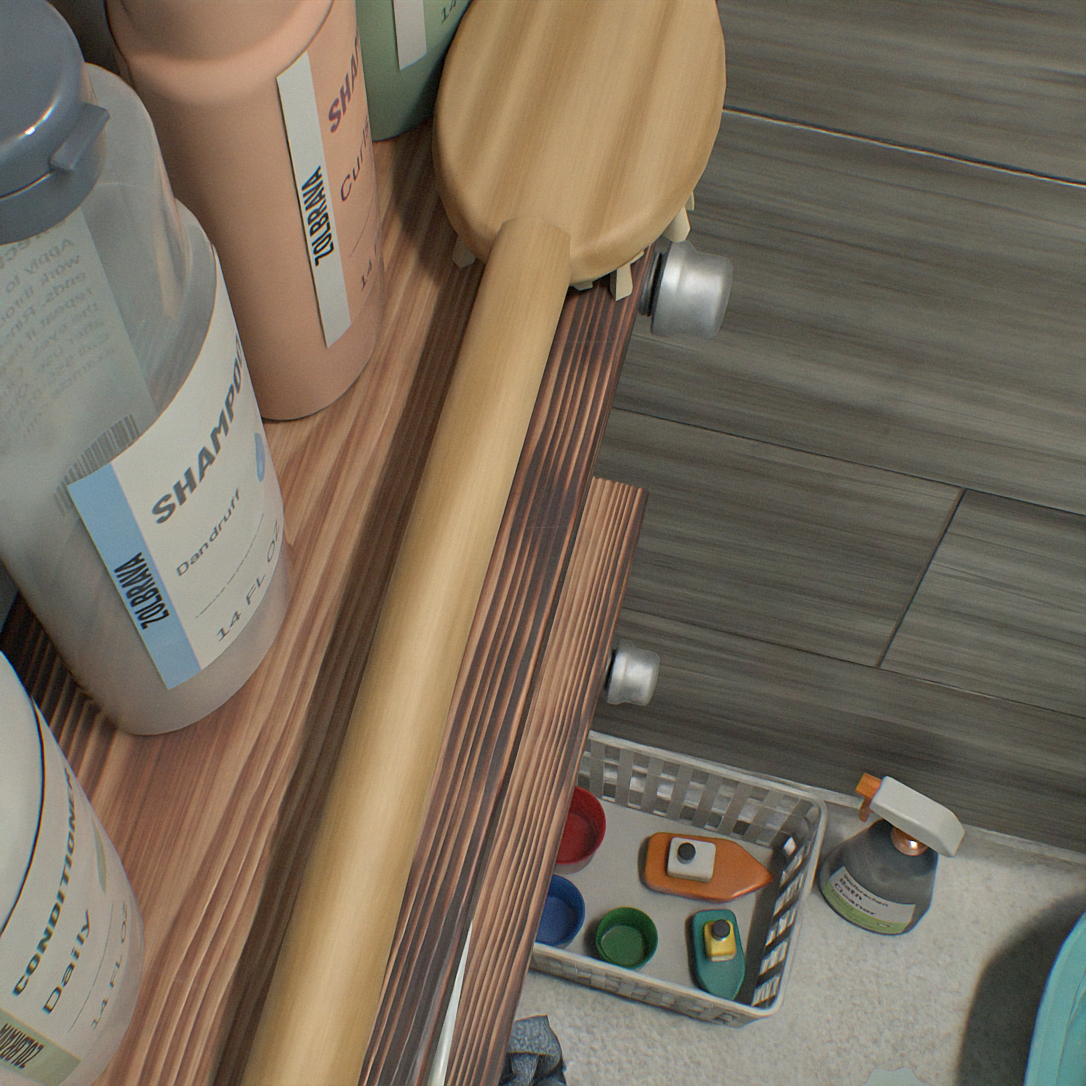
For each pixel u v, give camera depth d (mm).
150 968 430
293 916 407
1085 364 975
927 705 1440
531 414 459
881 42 798
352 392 493
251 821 445
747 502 1212
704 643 1442
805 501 1190
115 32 373
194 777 449
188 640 412
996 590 1235
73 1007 370
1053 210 869
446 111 491
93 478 334
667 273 553
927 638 1330
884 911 1594
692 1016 1632
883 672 1404
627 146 487
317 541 475
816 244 940
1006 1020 1633
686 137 488
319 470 483
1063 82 792
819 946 1658
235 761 451
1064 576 1193
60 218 289
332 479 482
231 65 365
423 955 432
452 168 484
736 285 991
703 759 1684
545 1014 1631
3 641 463
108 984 391
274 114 378
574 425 490
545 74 497
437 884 439
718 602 1366
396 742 415
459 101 493
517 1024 1576
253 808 446
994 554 1190
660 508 1252
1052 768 1491
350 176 424
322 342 462
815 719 1527
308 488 481
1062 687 1347
